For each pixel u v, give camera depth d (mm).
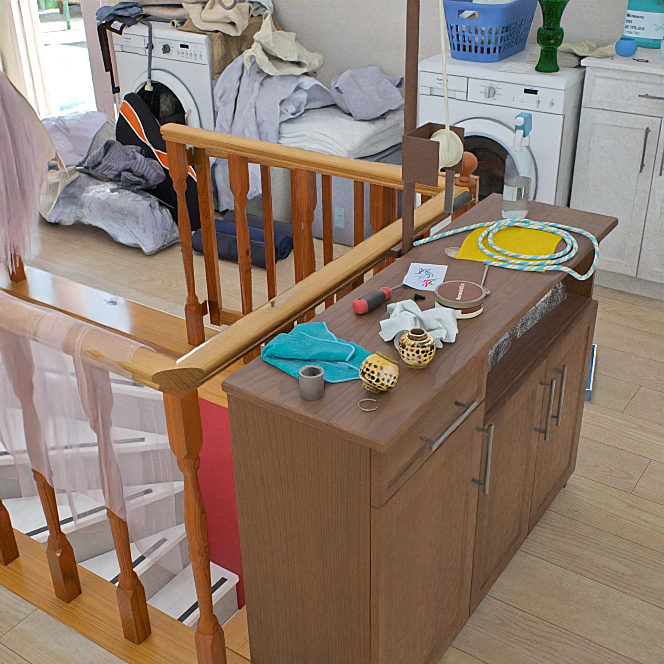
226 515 3570
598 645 2093
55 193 4253
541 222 2148
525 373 2000
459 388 1663
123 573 2023
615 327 3397
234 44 4199
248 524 1730
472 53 3498
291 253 4039
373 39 4257
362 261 2015
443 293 1771
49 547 2163
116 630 2150
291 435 1550
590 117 3370
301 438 1538
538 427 2143
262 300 3644
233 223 4083
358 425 1452
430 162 1895
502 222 2124
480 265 1967
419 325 1679
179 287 3761
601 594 2230
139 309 3582
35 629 2166
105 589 2267
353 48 4339
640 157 3331
